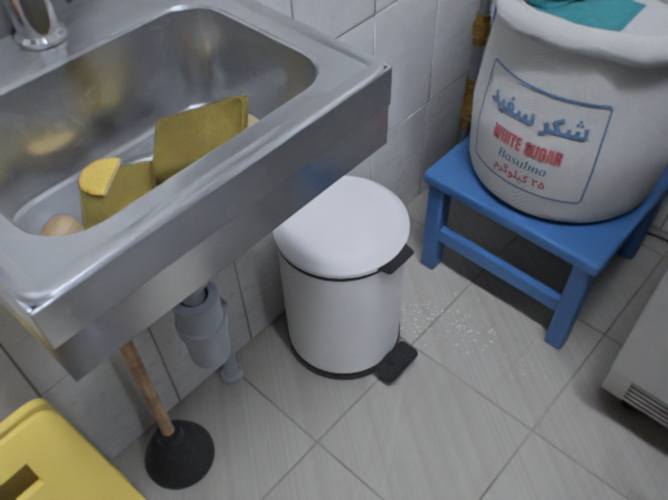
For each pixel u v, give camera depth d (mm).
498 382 1355
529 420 1298
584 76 997
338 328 1224
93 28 695
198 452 1214
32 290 459
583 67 989
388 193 1202
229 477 1237
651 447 1254
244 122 688
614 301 1484
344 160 661
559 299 1320
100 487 747
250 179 556
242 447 1276
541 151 1110
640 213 1252
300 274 1138
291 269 1151
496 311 1474
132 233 493
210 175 534
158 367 1223
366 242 1115
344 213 1148
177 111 788
